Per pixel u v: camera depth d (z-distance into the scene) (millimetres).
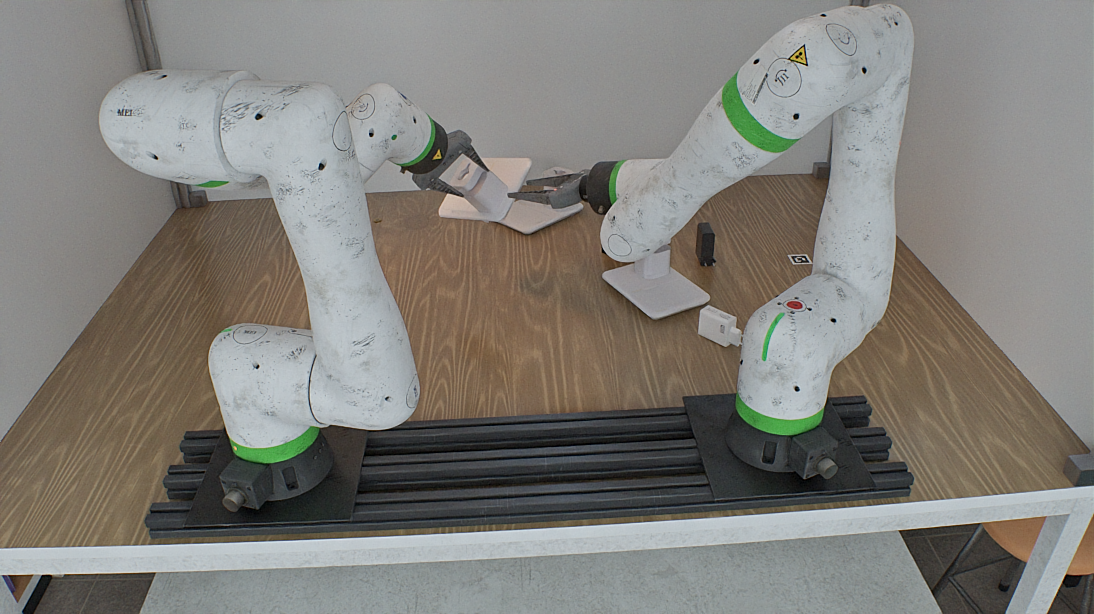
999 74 1539
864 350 1602
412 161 1392
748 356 1210
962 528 2351
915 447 1354
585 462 1295
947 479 1286
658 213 1259
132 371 1604
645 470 1310
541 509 1224
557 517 1234
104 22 1881
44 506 1281
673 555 2015
